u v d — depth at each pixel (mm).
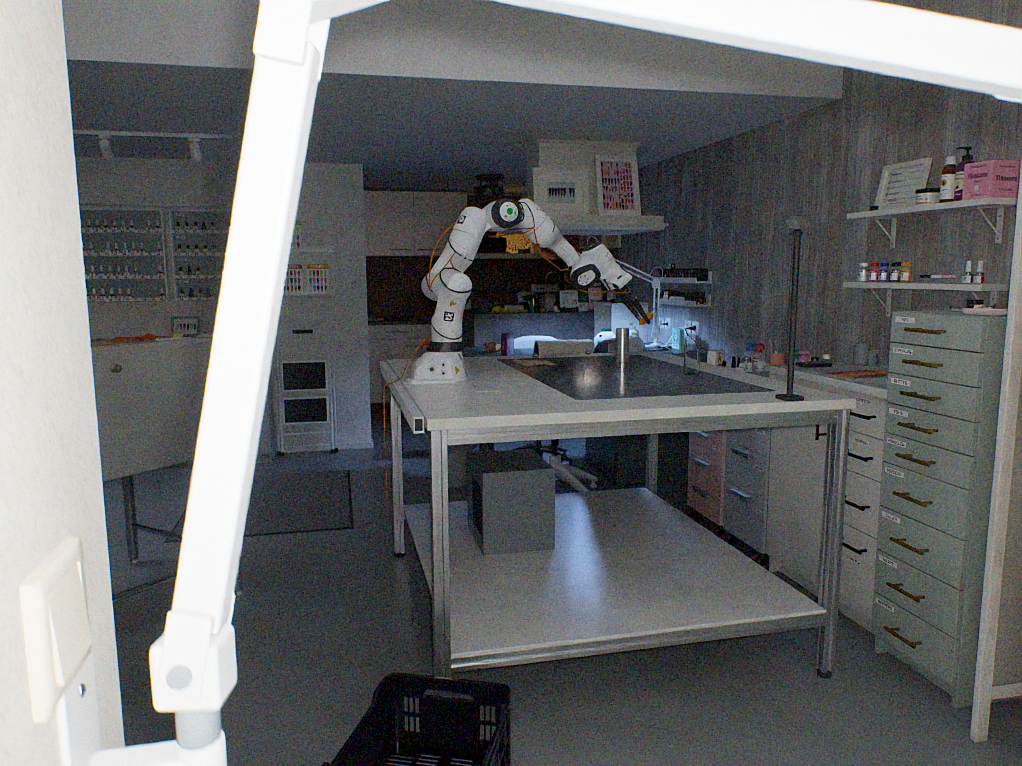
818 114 3595
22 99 452
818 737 2152
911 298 3057
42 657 432
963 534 2213
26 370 443
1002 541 2046
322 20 466
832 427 2368
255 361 469
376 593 3131
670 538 3076
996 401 2168
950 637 2275
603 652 2263
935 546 2319
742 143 4267
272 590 3165
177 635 484
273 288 464
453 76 3046
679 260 5101
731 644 2690
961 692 2288
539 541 2942
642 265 5718
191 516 482
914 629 2418
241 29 2854
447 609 2131
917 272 3021
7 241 424
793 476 3107
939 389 2281
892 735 2160
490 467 2936
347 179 5428
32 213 461
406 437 6084
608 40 3161
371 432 6280
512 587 2606
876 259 3246
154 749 517
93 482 555
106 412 2562
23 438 436
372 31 2956
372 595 3112
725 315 4525
